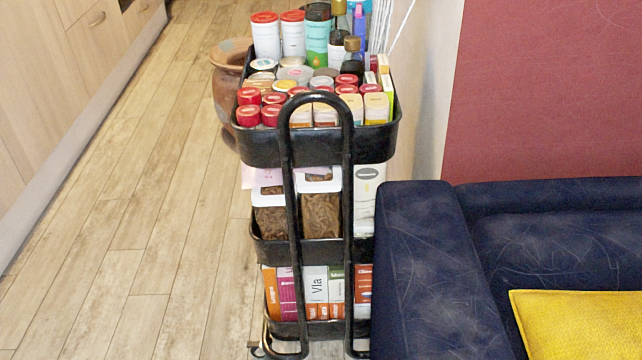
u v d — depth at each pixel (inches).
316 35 40.37
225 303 58.23
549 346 23.64
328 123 33.59
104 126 91.81
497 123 32.96
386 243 28.15
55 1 74.28
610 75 30.94
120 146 86.16
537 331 24.18
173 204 73.07
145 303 58.68
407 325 23.37
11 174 62.38
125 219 70.81
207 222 69.64
